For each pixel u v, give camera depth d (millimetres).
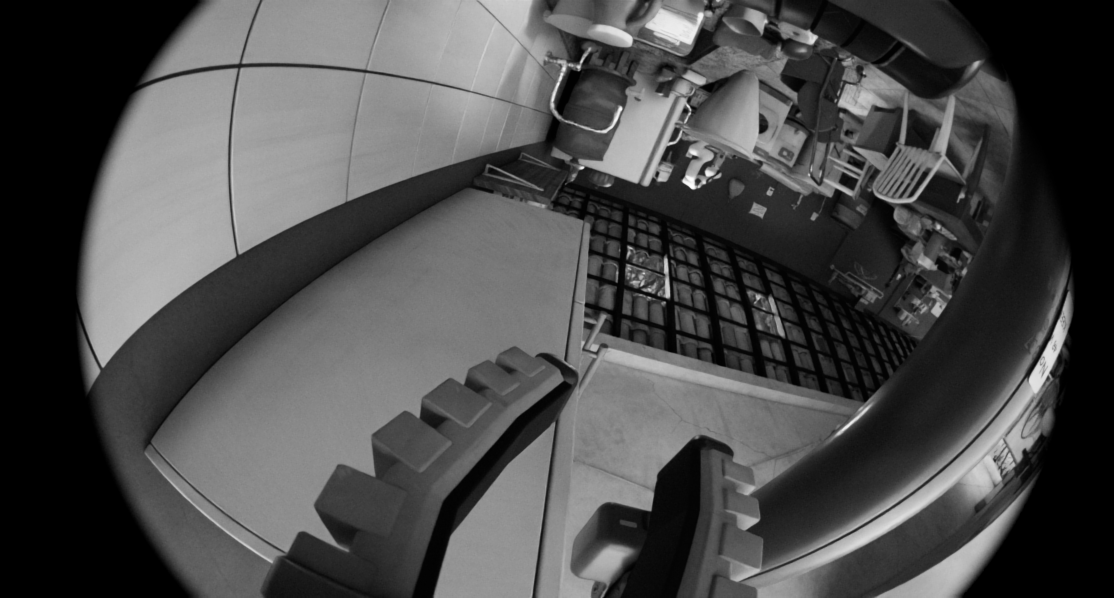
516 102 788
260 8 73
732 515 57
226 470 114
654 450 1720
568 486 213
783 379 3081
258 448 140
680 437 1860
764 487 115
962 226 921
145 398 85
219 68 79
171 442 96
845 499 71
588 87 1163
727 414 2170
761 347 3363
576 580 990
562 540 175
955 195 1529
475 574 138
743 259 4393
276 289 238
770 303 3844
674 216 4058
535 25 593
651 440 1780
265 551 91
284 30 107
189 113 75
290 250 244
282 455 146
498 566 147
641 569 53
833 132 1455
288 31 112
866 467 69
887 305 4518
